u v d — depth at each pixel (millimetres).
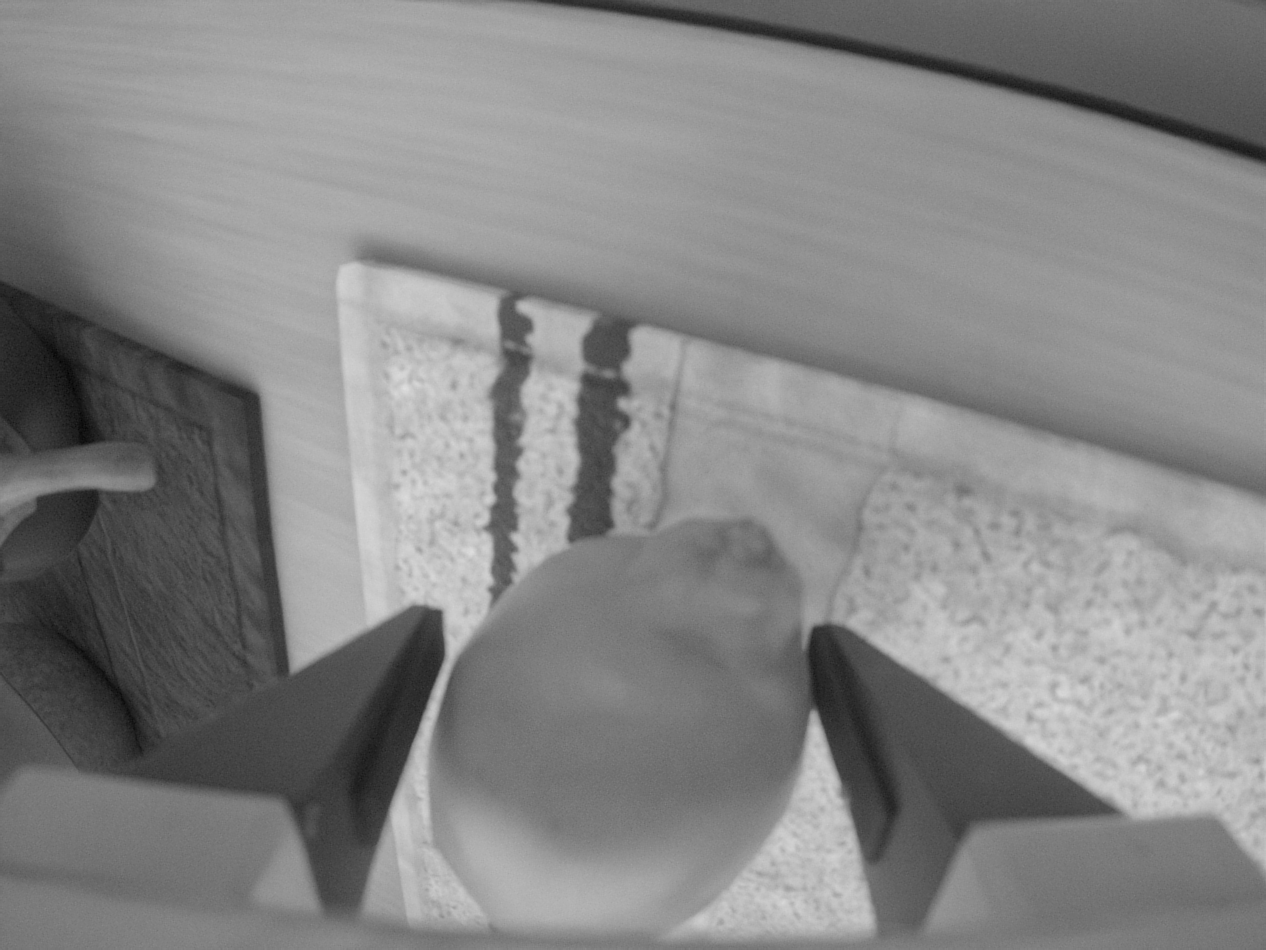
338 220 108
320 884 58
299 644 166
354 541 141
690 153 85
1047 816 57
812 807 120
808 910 133
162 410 140
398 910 218
